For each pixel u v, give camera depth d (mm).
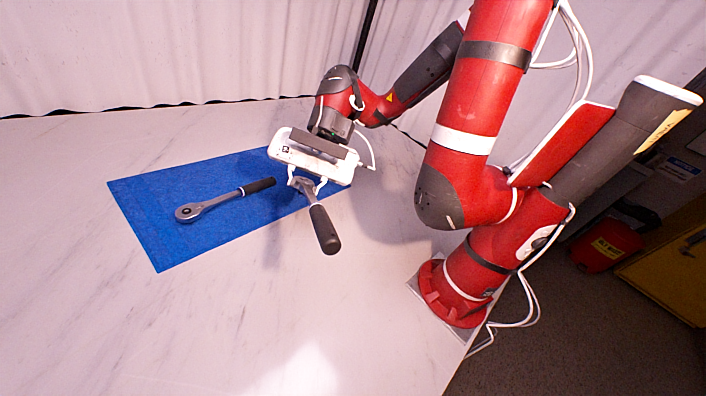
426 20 1237
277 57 1221
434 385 569
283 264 677
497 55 369
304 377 512
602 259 2105
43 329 455
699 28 736
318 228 425
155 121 948
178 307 538
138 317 507
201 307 550
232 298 581
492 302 783
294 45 1250
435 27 1220
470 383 1277
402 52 1361
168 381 452
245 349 518
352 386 524
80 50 784
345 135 604
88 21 766
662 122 367
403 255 818
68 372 426
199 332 517
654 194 2266
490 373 1341
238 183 836
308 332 575
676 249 1926
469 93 397
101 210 643
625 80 854
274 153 570
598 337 1723
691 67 765
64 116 838
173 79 999
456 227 503
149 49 904
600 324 1813
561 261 2219
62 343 449
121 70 885
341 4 1294
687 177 2107
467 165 436
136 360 460
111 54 848
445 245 907
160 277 570
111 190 687
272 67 1248
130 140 844
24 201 606
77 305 493
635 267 2116
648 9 783
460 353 639
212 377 473
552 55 966
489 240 592
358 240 810
